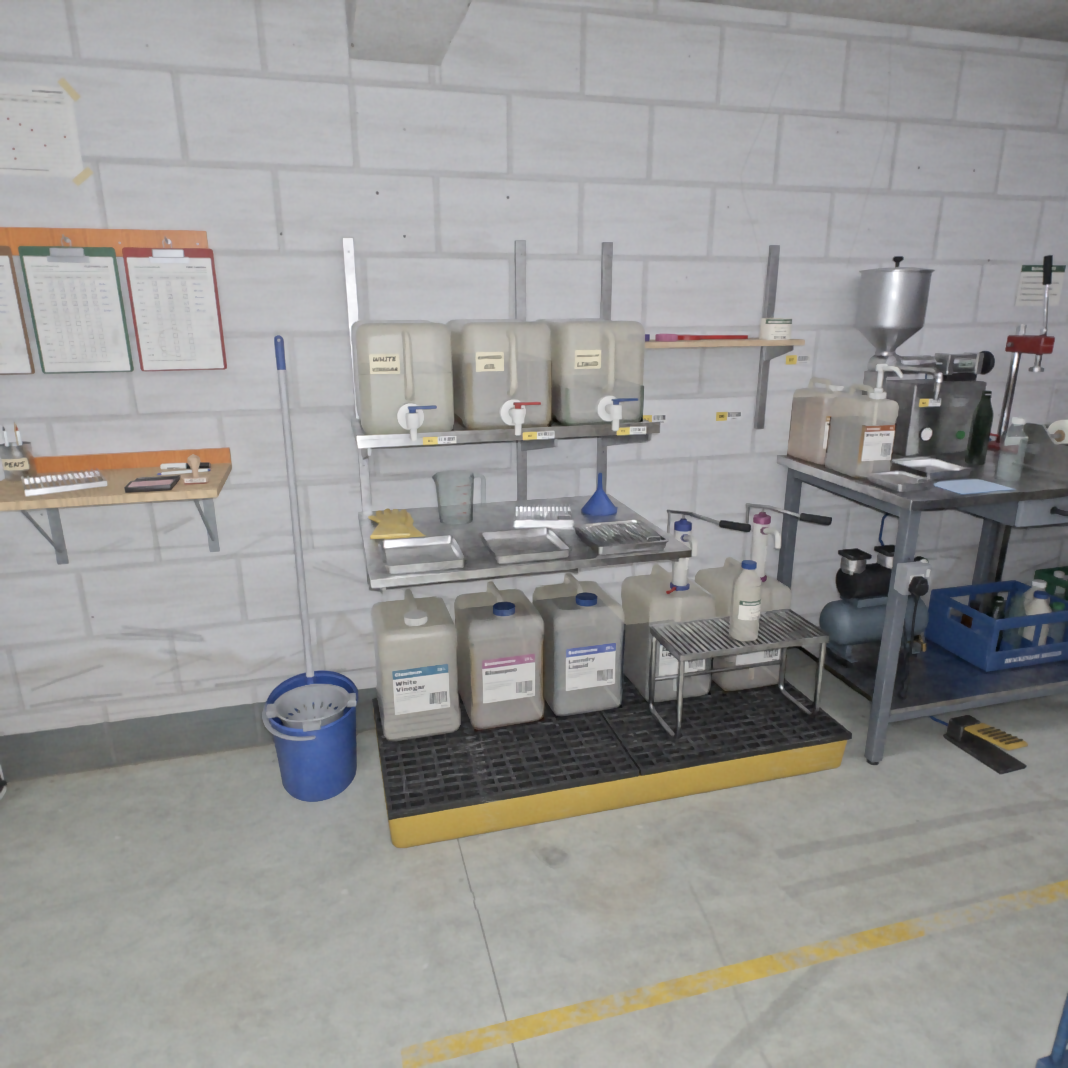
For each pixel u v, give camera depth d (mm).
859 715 2736
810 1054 1509
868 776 2386
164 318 2090
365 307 2257
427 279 2277
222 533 2332
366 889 1933
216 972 1695
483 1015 1592
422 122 2152
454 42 2116
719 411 2667
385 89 2103
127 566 2288
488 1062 1494
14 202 1953
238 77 2004
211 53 1973
